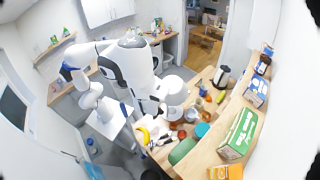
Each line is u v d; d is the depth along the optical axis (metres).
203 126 0.678
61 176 0.266
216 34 4.283
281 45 0.300
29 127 0.598
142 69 0.255
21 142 0.153
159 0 1.872
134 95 0.331
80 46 0.362
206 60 2.846
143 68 0.255
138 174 1.245
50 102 1.112
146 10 1.929
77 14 1.176
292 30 0.131
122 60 0.239
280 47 0.317
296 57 0.121
